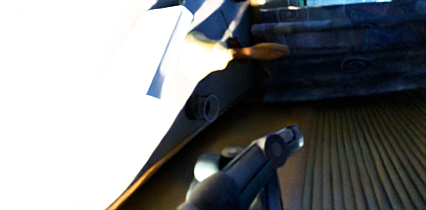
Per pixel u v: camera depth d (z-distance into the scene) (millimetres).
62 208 139
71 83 143
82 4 155
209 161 126
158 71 160
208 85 321
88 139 150
